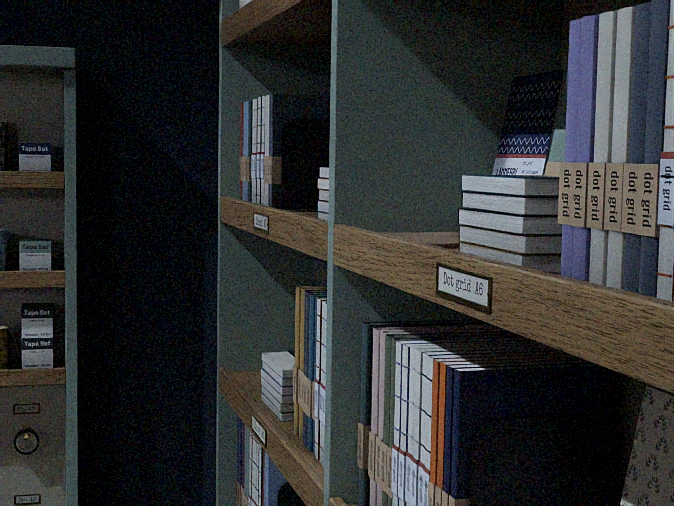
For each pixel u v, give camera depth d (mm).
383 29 995
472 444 784
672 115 513
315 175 1402
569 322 556
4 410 1960
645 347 486
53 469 1994
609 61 572
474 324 1026
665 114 520
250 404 1403
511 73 1033
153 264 2044
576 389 806
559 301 566
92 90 1984
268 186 1411
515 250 682
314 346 1194
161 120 2022
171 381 2074
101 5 1974
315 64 1643
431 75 1012
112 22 1982
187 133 2038
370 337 999
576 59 607
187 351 2077
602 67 577
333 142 997
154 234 2039
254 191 1503
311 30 1441
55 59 1799
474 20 1018
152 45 2005
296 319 1264
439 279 734
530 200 669
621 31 559
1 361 1858
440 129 1019
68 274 1857
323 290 1242
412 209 1019
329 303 1015
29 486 1985
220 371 1632
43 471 1989
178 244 2053
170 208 2042
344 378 1017
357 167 1001
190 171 2046
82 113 1983
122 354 2044
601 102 578
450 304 716
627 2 928
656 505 713
